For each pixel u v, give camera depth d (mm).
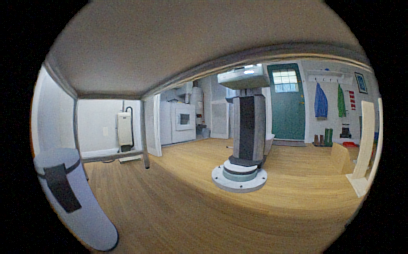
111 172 762
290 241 144
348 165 331
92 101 910
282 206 412
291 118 2057
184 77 509
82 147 795
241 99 915
